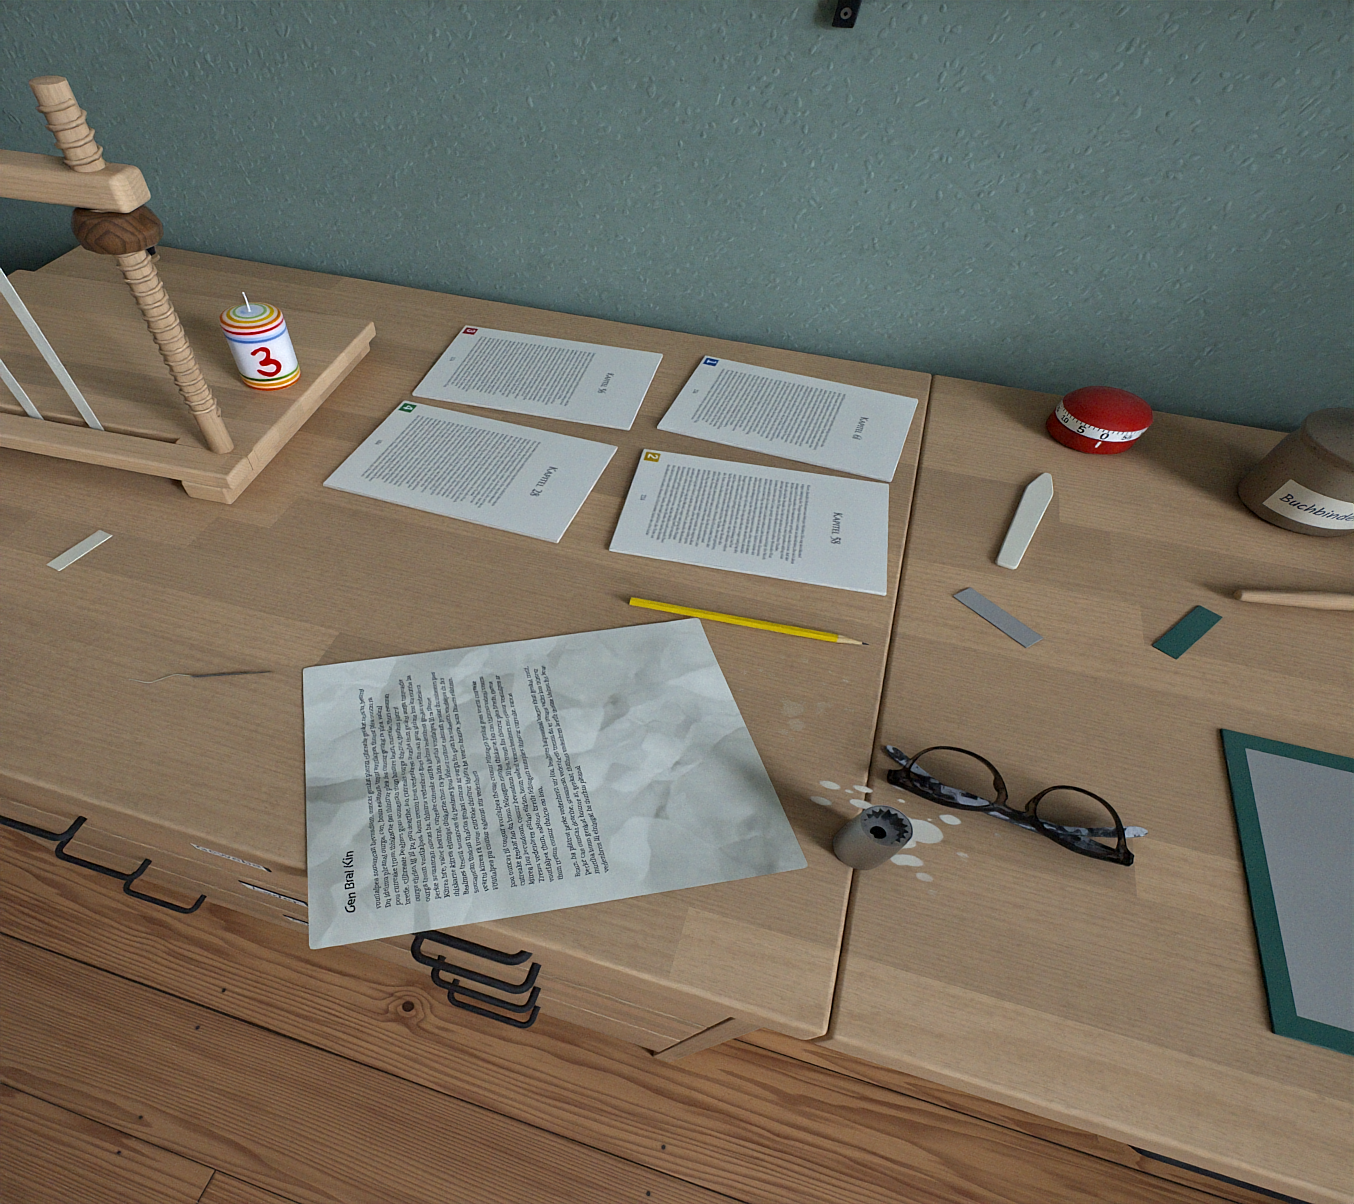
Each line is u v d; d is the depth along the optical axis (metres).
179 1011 1.176
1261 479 0.661
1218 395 0.767
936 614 0.598
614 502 0.676
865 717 0.537
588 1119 1.093
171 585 0.608
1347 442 0.607
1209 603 0.608
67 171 0.458
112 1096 1.105
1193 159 0.620
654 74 0.682
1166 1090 0.395
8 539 0.639
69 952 1.229
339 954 1.231
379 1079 1.122
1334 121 0.577
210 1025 1.164
